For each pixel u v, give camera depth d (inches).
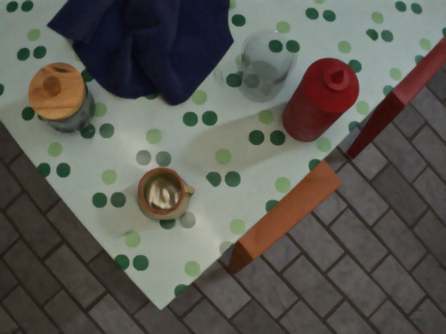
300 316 59.65
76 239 59.91
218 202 32.26
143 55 32.06
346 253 61.33
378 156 63.58
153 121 32.93
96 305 58.71
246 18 34.53
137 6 32.47
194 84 33.36
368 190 62.78
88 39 32.63
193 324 58.94
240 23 34.44
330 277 60.66
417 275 61.23
